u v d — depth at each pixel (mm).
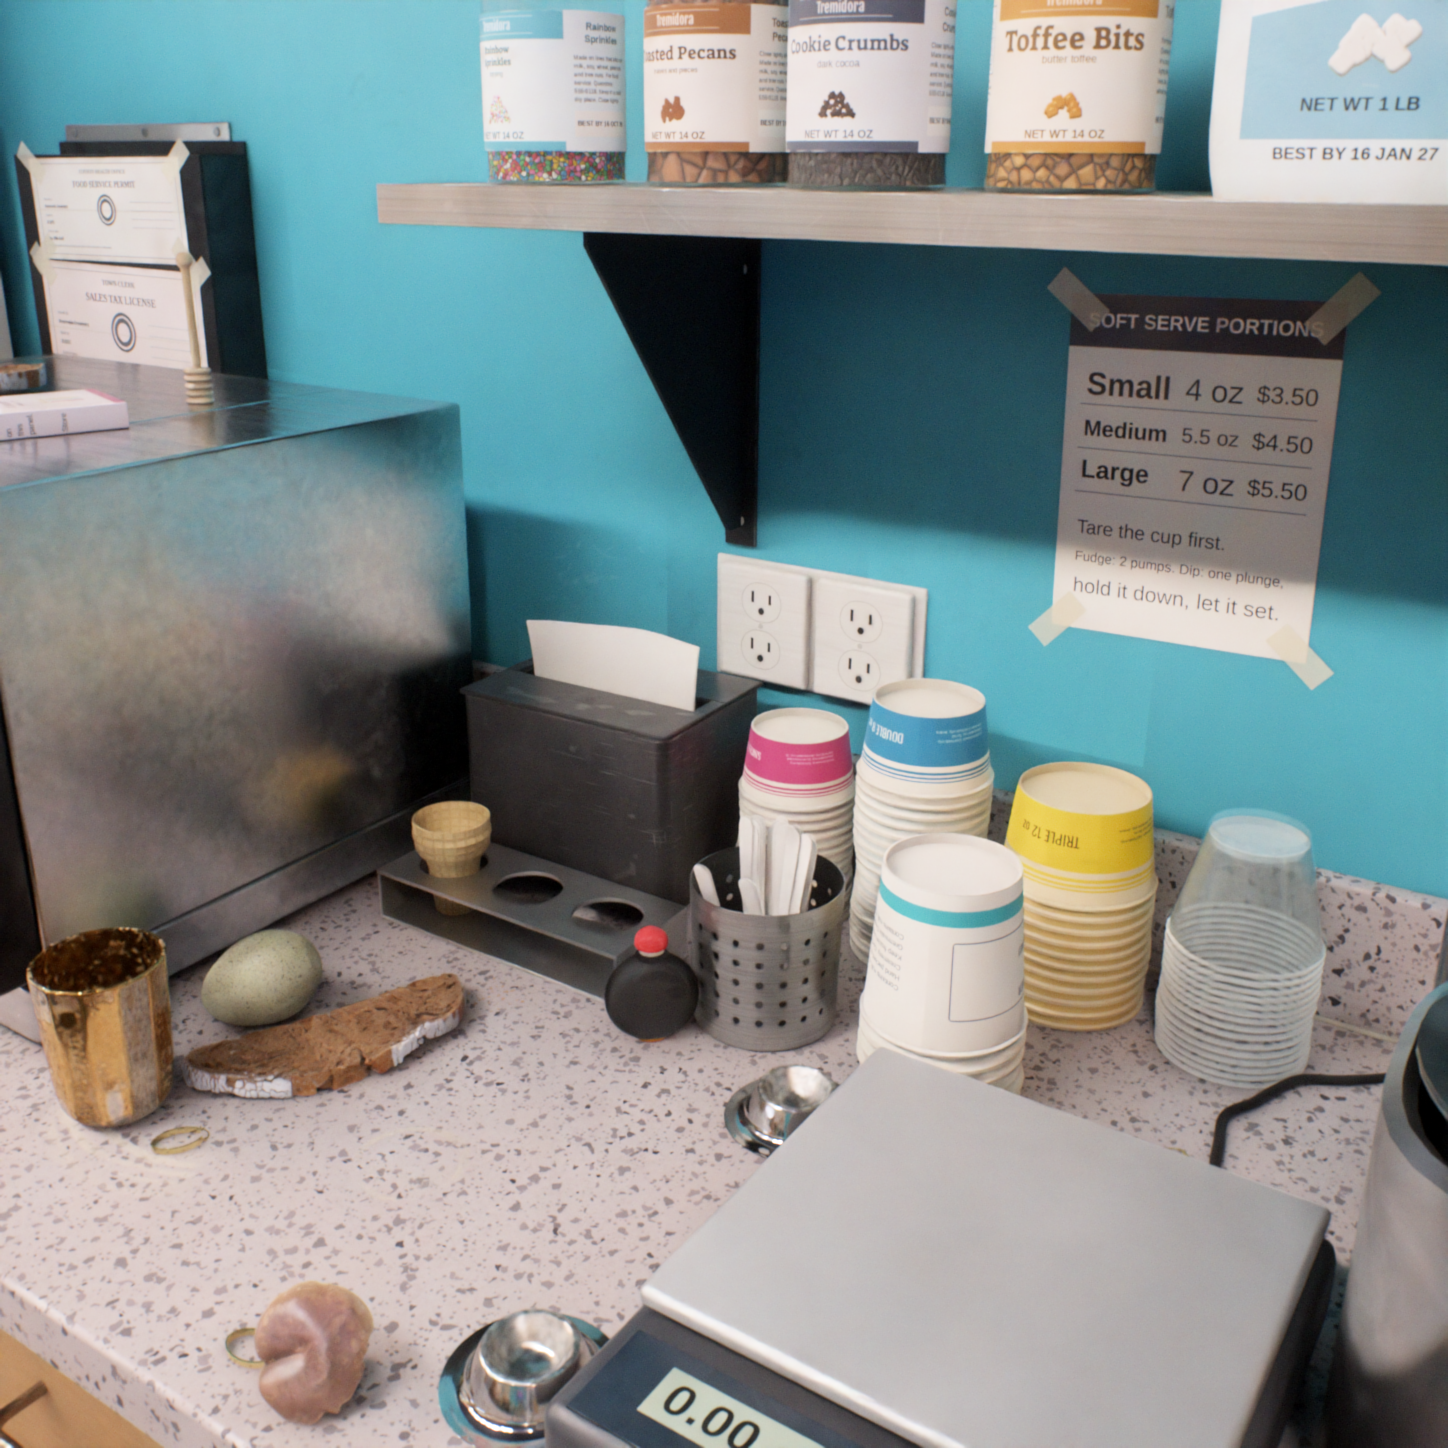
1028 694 1053
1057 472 995
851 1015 975
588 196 857
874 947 865
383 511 1074
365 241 1292
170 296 1374
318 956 959
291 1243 769
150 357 1416
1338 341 873
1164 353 932
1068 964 945
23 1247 765
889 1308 622
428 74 1202
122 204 1375
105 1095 837
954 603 1066
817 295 1059
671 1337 627
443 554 1136
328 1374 656
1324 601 921
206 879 1002
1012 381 995
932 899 820
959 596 1063
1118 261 934
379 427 1055
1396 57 649
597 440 1209
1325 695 936
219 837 1005
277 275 1366
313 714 1055
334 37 1247
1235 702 970
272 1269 751
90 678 897
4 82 1513
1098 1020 959
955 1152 719
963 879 848
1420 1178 519
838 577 1111
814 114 806
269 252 1364
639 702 1104
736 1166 829
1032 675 1047
